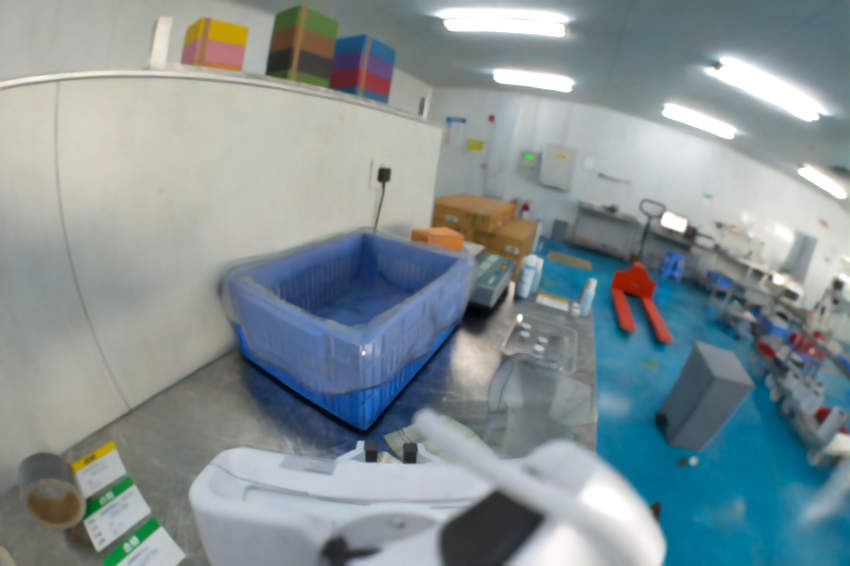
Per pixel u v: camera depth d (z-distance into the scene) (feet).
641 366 6.746
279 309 1.304
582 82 11.993
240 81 1.195
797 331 10.778
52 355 0.593
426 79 17.168
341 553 0.183
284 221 1.894
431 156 3.593
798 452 3.453
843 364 3.016
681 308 11.044
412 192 3.445
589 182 17.116
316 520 0.295
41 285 0.535
